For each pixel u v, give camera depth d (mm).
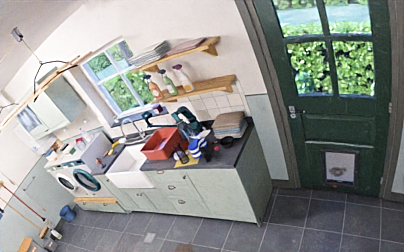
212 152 2139
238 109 2099
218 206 2617
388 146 1691
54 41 1796
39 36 1439
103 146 3095
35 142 3266
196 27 1459
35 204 3910
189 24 1447
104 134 3059
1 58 1145
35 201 3898
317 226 2400
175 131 2335
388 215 2109
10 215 3520
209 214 2820
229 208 2570
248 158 2172
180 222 3177
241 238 2697
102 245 3603
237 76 1784
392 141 1627
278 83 1699
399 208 2083
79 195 3954
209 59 1713
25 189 3613
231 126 2019
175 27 1499
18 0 521
